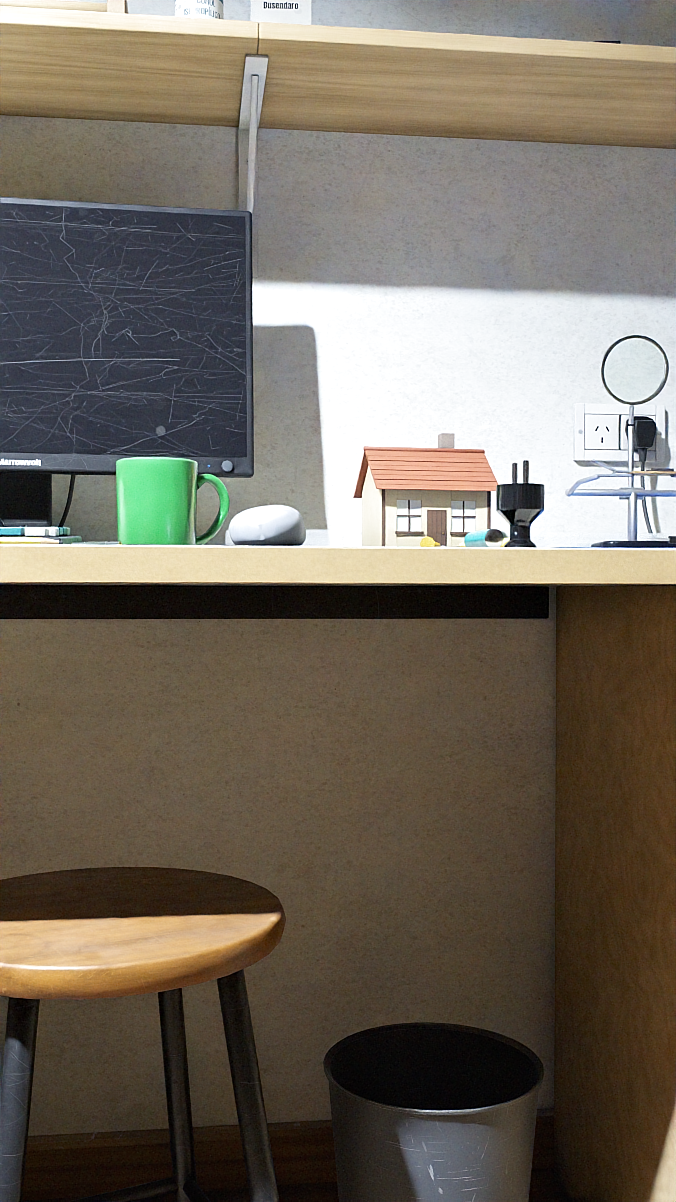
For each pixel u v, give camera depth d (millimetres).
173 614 1385
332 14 1435
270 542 964
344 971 1451
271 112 1375
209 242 1291
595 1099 1305
